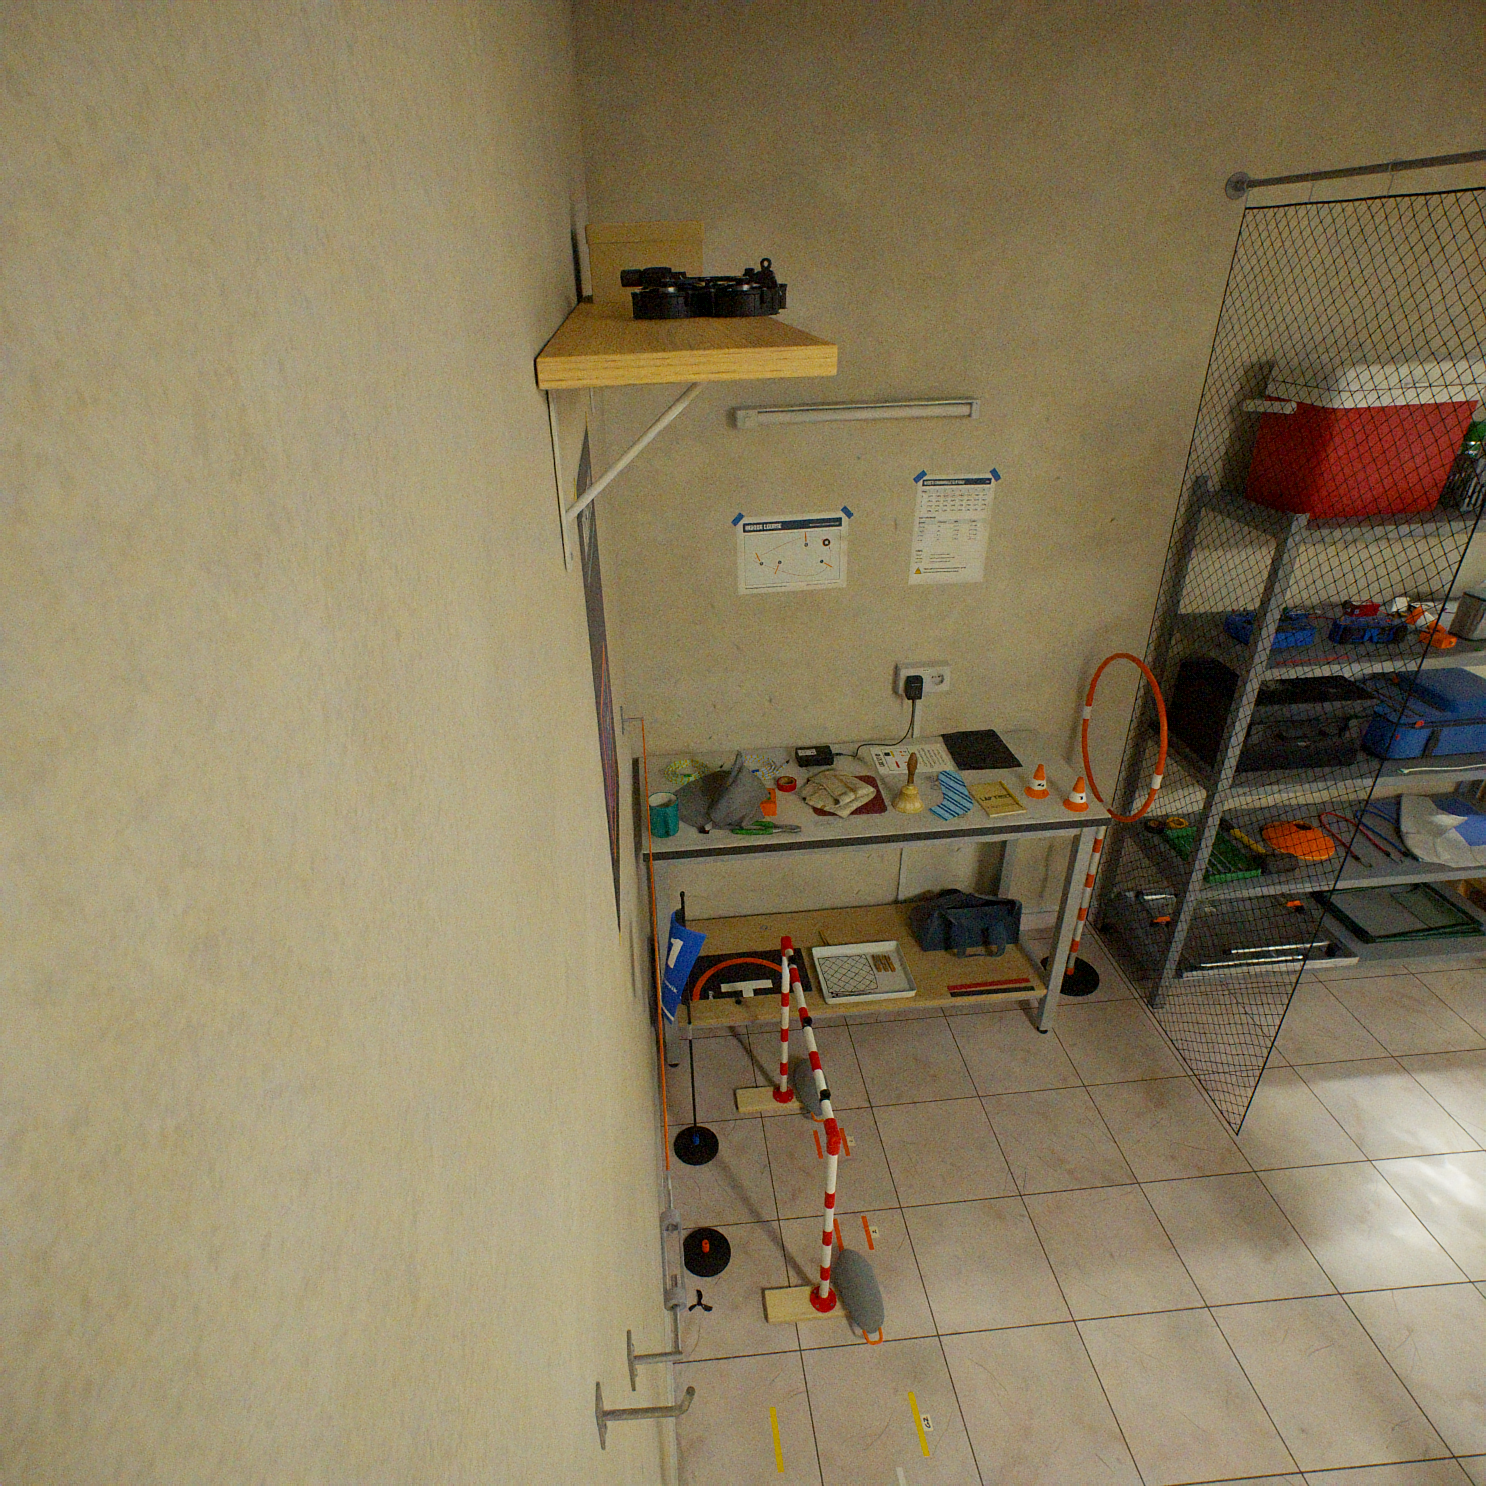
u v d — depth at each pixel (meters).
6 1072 0.080
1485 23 1.953
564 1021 0.508
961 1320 1.992
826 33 1.868
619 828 1.448
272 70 0.160
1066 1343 1.942
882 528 2.398
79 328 0.098
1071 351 2.214
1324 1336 1.937
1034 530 2.432
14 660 0.084
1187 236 2.108
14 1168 0.080
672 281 0.866
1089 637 2.602
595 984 0.745
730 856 2.298
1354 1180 2.250
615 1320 0.700
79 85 0.101
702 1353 1.952
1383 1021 2.695
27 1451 0.079
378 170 0.228
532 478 0.536
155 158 0.117
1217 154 2.031
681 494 2.314
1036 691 2.675
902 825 2.297
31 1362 0.080
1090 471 2.365
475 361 0.358
